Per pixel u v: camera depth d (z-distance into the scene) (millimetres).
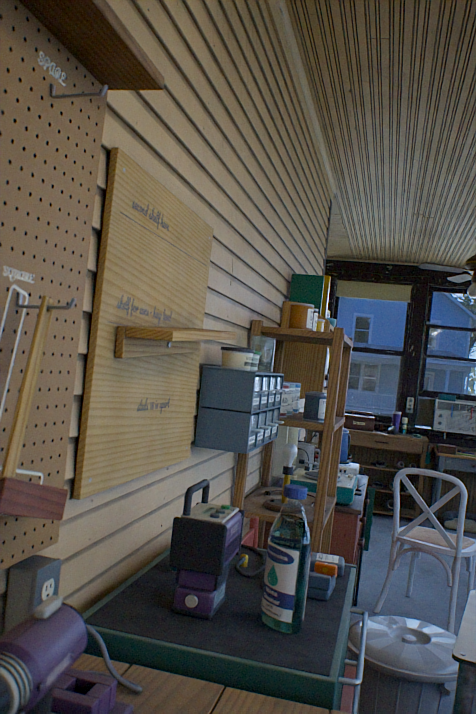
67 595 1088
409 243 5727
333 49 2435
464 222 4778
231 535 1156
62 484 974
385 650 2033
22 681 493
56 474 953
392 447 6227
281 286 2792
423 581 4400
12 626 890
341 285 6836
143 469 1333
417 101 2803
